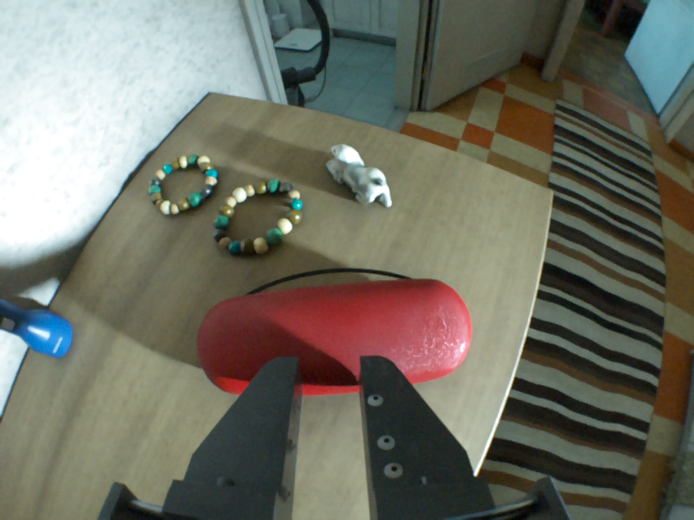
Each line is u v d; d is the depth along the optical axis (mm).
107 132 233
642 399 768
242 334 168
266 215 246
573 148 1220
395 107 1349
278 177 261
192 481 85
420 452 99
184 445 178
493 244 225
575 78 1470
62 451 172
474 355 194
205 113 309
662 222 1045
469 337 168
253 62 371
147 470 170
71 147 204
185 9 238
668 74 1176
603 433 750
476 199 242
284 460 96
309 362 161
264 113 299
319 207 246
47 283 223
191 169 275
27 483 155
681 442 673
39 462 165
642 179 1140
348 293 174
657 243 997
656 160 1198
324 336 164
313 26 1772
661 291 913
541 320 922
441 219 236
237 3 291
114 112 230
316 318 168
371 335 164
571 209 1087
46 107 166
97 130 222
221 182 264
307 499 163
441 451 98
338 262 226
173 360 203
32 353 207
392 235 232
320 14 819
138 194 269
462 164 257
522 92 1397
